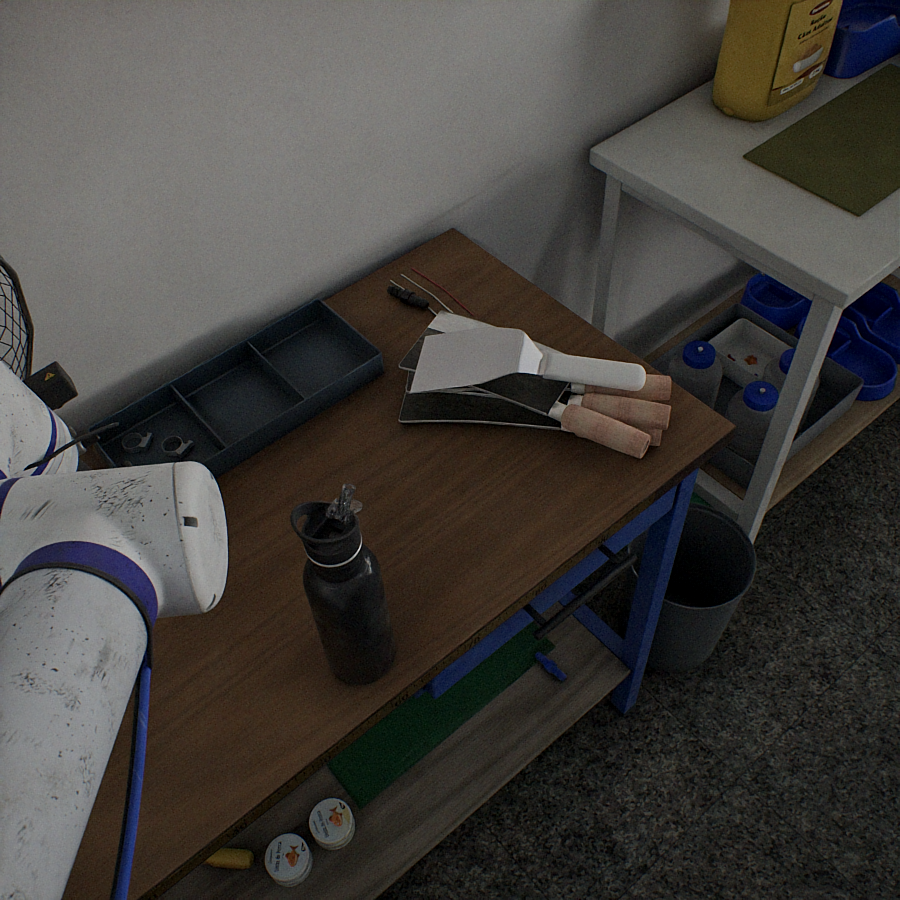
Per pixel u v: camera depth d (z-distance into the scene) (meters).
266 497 1.127
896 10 1.770
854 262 1.332
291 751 0.924
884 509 2.076
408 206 1.379
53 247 1.044
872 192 1.423
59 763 0.412
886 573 1.974
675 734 1.781
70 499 0.569
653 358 2.084
